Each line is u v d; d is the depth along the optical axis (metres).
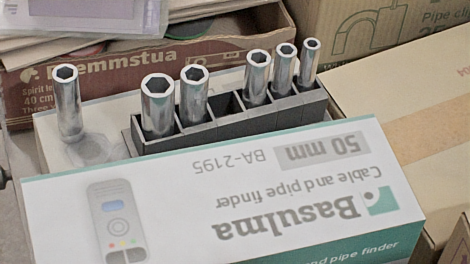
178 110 0.756
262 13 0.949
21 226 1.743
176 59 0.858
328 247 0.603
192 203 0.611
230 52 0.871
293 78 0.781
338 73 0.822
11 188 1.800
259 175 0.630
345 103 0.797
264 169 0.633
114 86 0.861
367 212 0.614
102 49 0.901
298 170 0.634
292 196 0.619
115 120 0.778
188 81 0.703
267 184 0.625
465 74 0.826
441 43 0.851
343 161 0.641
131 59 0.841
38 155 0.859
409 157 0.757
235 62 0.883
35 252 0.577
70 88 0.707
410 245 0.637
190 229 0.597
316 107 0.768
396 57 0.837
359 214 0.612
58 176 0.618
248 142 0.647
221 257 0.584
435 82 0.818
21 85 0.823
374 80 0.817
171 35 0.949
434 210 0.723
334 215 0.611
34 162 0.853
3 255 1.698
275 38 0.872
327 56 0.900
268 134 0.653
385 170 0.638
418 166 0.752
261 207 0.612
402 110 0.793
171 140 0.728
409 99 0.803
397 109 0.794
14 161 0.852
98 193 0.611
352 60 0.916
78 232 0.590
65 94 0.710
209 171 0.629
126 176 0.621
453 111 0.795
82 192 0.610
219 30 0.975
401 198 0.623
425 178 0.744
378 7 0.864
